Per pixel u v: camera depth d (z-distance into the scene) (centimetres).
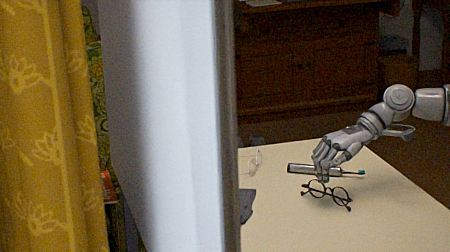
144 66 140.5
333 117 504.5
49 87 128.9
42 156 131.0
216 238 101.0
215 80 93.2
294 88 497.8
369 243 165.0
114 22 173.1
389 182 194.2
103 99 246.6
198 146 105.0
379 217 176.3
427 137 463.3
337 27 494.0
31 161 131.5
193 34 100.1
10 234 148.4
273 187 194.3
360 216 177.2
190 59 103.5
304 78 497.6
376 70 508.0
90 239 144.0
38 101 128.4
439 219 174.1
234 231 99.5
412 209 179.4
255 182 197.7
